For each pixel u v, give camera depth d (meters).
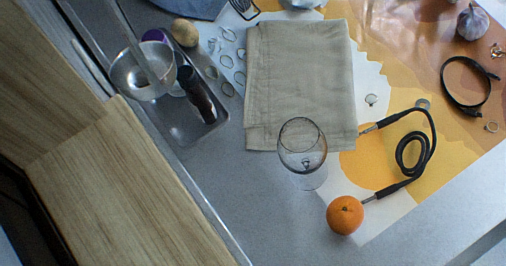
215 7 1.022
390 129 0.916
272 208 0.883
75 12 1.046
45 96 0.416
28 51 0.378
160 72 0.734
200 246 0.425
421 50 0.964
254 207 0.885
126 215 0.439
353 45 0.977
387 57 0.964
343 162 0.901
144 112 0.904
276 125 0.925
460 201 0.865
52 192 0.450
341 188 0.886
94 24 1.033
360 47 0.975
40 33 0.373
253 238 0.868
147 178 0.448
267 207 0.884
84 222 0.439
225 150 0.924
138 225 0.435
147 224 0.435
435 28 0.978
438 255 0.838
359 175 0.891
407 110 0.895
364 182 0.886
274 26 0.981
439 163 0.889
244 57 0.984
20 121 0.420
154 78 0.664
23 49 0.374
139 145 0.459
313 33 0.979
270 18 1.009
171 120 0.947
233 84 0.966
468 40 0.952
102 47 1.014
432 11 0.990
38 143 0.449
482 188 0.870
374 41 0.977
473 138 0.900
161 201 0.441
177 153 0.928
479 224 0.851
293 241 0.862
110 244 0.431
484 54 0.953
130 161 0.455
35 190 0.453
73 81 0.422
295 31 0.982
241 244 0.866
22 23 0.359
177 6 1.025
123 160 0.456
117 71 0.713
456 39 0.967
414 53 0.963
